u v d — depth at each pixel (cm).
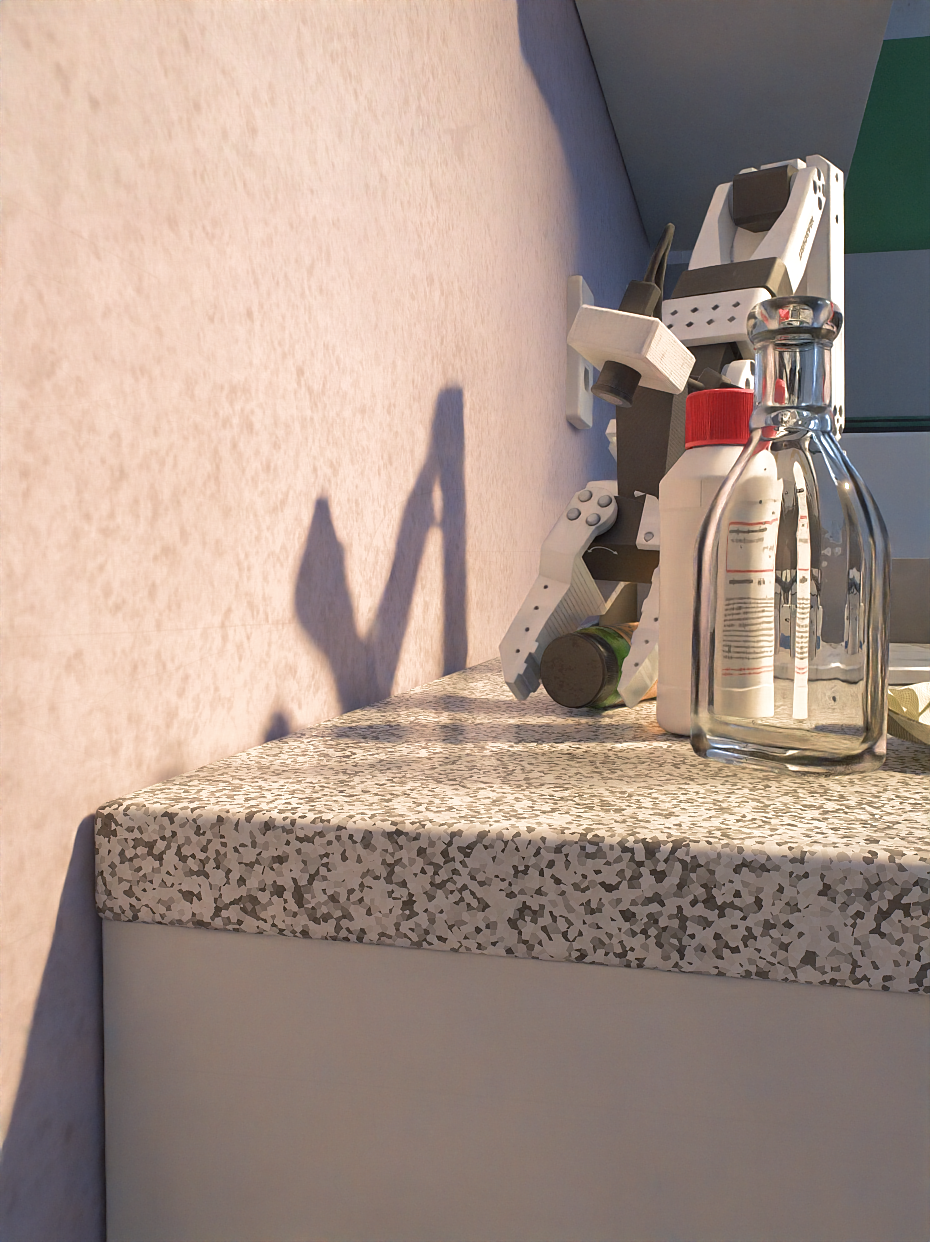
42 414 26.1
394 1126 26.9
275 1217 27.8
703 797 29.0
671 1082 25.3
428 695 50.9
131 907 27.7
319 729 40.4
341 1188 27.3
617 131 128.8
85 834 28.1
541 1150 26.1
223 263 34.8
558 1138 26.0
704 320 51.1
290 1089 27.5
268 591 38.6
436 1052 26.6
